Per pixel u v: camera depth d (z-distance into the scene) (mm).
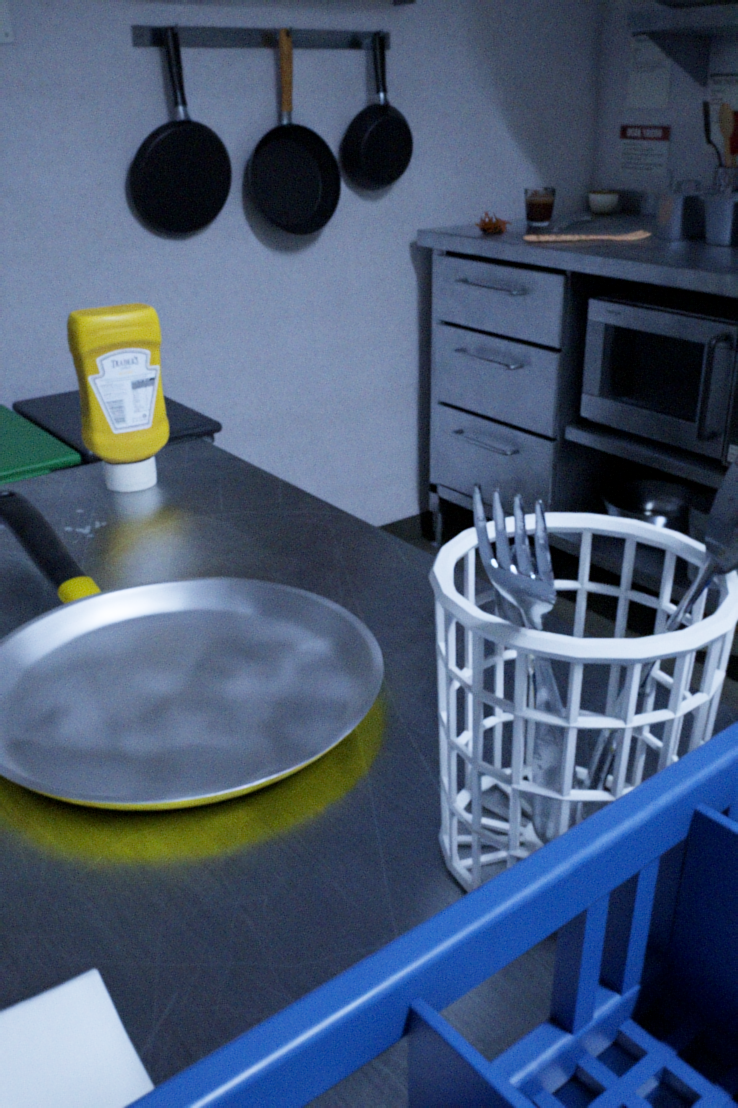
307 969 365
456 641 584
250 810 448
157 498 799
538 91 2622
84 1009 344
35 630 573
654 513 2408
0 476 1623
